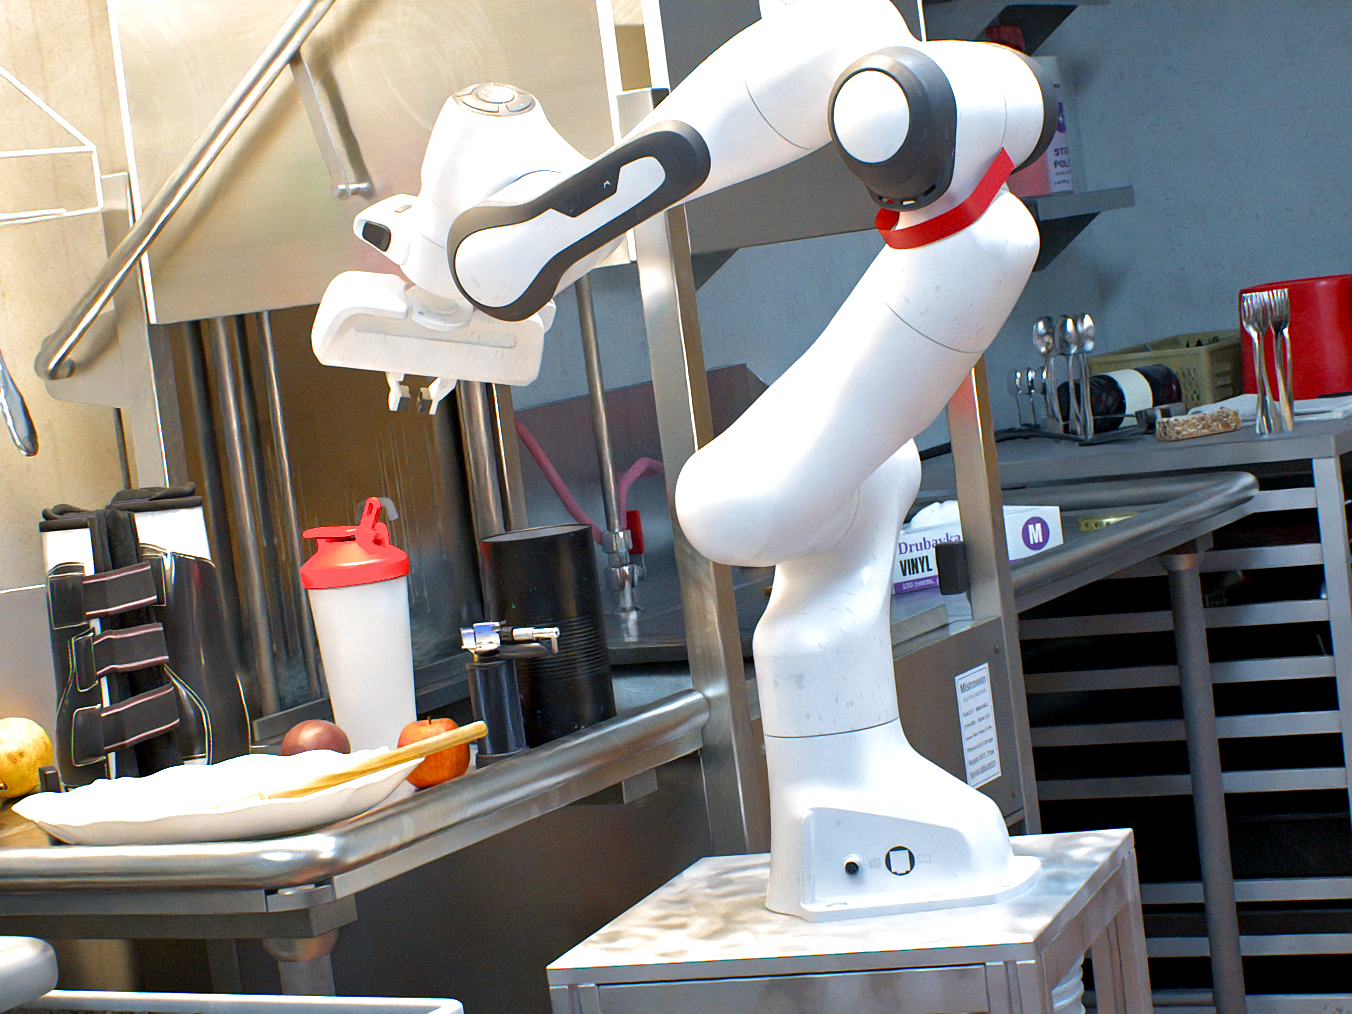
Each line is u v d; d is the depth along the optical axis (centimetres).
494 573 292.4
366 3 307.0
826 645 261.6
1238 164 589.4
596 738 281.9
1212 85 589.7
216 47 315.7
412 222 281.0
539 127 274.9
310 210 313.0
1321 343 506.9
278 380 342.7
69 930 259.9
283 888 246.7
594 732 282.6
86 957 342.9
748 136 259.2
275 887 246.4
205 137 311.3
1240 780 451.7
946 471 463.7
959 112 245.9
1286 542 468.4
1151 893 460.2
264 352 341.8
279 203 314.6
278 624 343.2
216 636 308.4
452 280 280.9
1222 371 524.6
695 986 253.2
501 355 289.9
